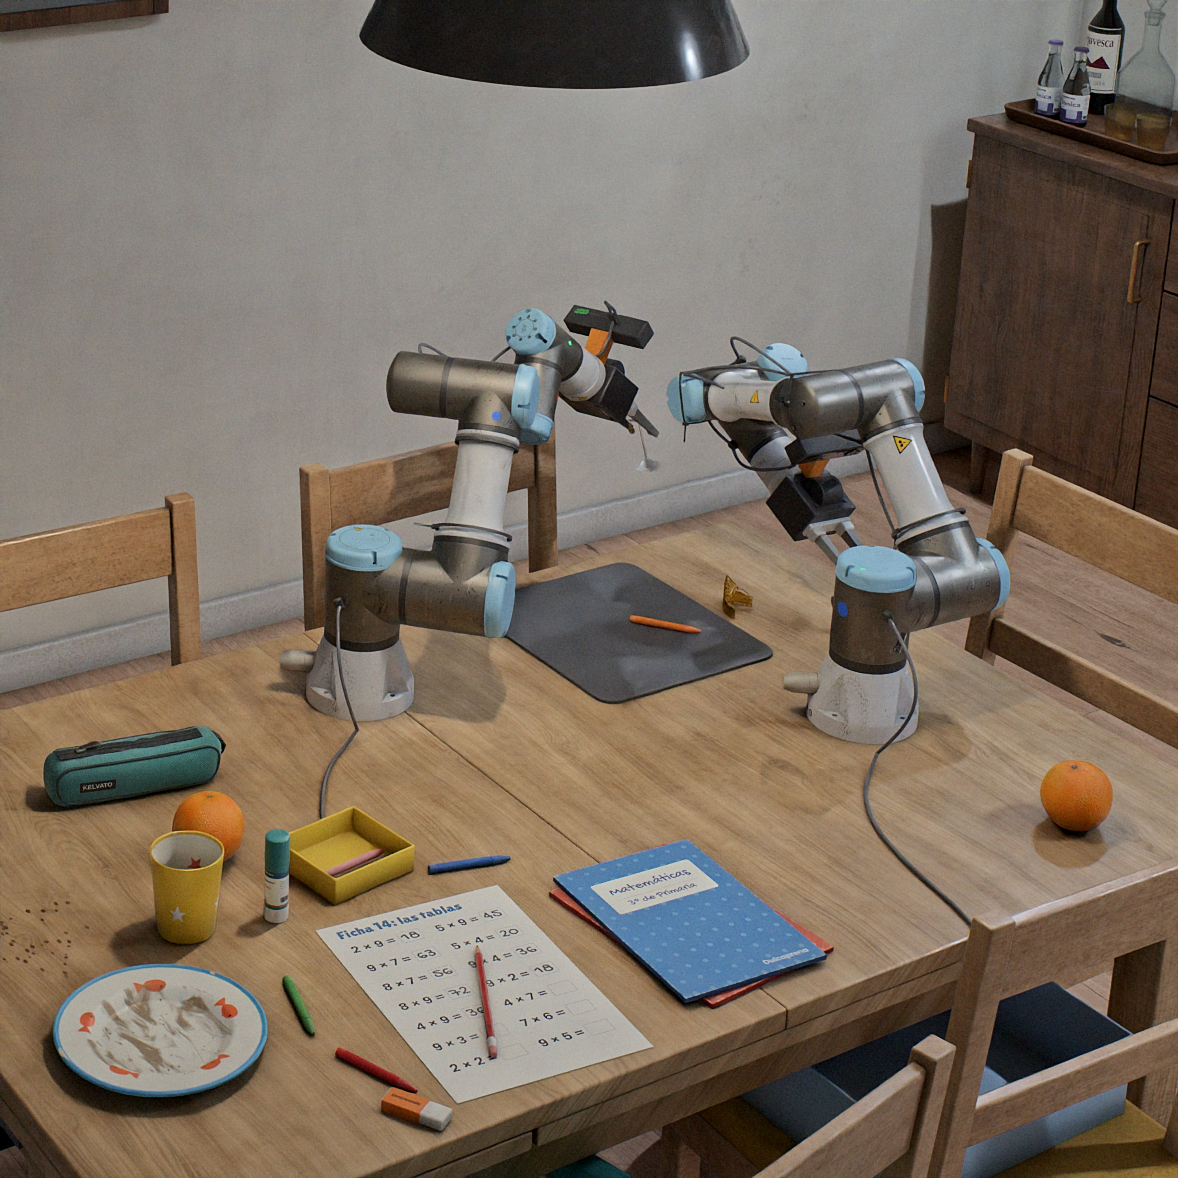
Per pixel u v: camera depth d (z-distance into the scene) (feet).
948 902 8.558
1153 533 10.473
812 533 10.487
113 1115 7.421
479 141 15.628
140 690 9.884
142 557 10.398
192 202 14.655
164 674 10.012
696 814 9.084
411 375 9.808
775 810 9.120
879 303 17.887
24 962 8.142
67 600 14.963
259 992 8.012
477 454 9.675
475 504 9.619
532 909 8.486
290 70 14.758
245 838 8.874
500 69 7.759
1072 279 16.603
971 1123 7.909
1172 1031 8.348
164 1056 7.660
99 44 14.051
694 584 10.876
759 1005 7.996
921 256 17.979
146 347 14.764
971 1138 7.986
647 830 8.975
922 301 18.113
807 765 9.430
